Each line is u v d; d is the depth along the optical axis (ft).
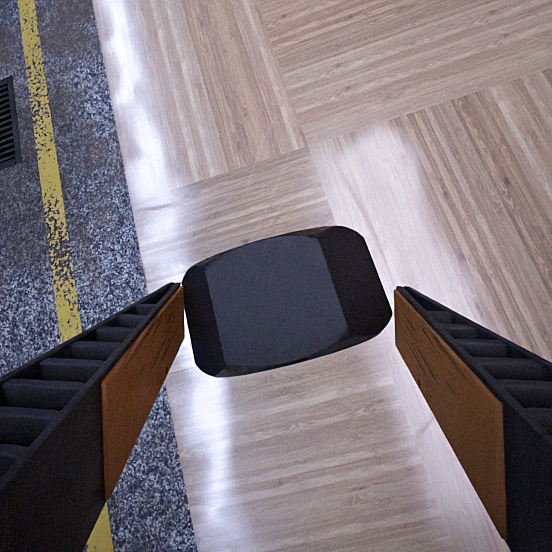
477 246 0.798
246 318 0.370
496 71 0.885
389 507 0.712
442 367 0.302
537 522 0.197
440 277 0.796
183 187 0.961
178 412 0.826
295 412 0.783
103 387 0.259
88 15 4.186
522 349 0.281
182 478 2.830
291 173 0.917
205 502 0.772
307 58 0.988
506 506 0.225
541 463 0.192
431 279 0.799
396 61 0.939
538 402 0.237
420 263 0.811
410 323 0.376
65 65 4.066
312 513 0.733
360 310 0.381
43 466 0.195
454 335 0.324
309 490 0.743
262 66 1.008
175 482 2.832
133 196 0.982
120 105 1.062
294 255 0.381
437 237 0.817
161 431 2.942
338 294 0.364
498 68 0.886
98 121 3.799
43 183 3.733
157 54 1.083
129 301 3.259
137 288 3.275
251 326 0.367
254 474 0.768
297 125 0.946
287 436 0.775
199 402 0.823
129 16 1.139
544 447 0.190
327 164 0.905
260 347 0.360
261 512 0.749
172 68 1.061
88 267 3.413
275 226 0.891
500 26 0.911
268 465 0.768
